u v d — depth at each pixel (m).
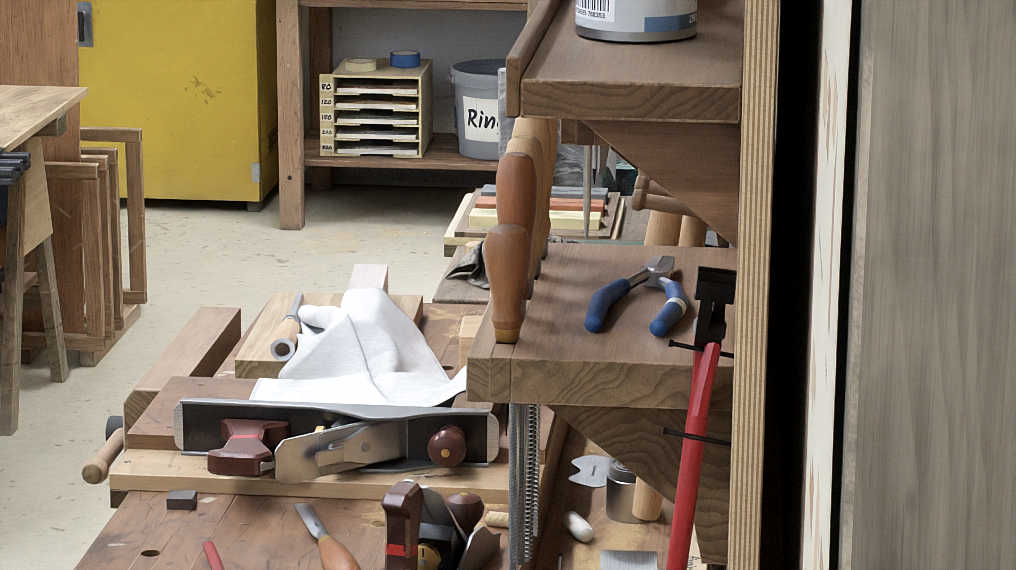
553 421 2.824
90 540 4.958
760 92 1.341
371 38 7.955
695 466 1.519
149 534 2.559
